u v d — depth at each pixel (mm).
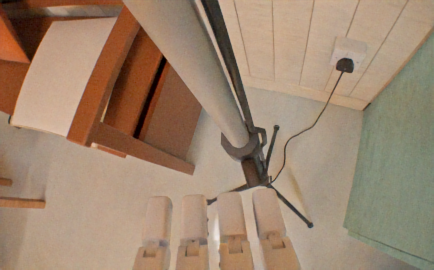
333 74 819
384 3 460
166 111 764
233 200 137
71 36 672
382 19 505
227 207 134
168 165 825
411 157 499
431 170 401
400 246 436
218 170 1068
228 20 716
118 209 1113
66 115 613
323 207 938
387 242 500
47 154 1290
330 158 983
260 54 850
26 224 1204
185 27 73
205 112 1150
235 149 234
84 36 661
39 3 772
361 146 931
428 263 326
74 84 619
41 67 663
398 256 433
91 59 635
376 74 724
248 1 611
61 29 708
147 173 1131
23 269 1134
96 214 1129
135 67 723
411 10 443
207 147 1105
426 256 336
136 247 1048
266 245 112
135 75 715
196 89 112
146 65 716
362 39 600
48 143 1308
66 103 614
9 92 843
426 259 334
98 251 1077
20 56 805
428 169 413
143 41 744
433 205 365
